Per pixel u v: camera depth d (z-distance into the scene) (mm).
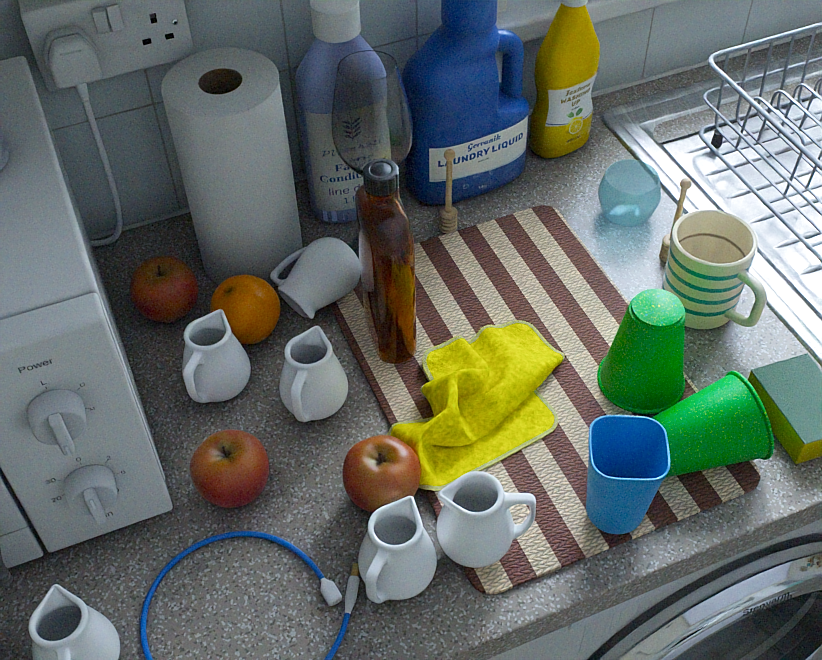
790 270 1125
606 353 1042
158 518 933
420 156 1149
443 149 1136
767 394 970
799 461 951
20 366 732
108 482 831
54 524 869
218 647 851
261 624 863
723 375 1026
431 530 918
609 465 910
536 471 951
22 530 858
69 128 1073
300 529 922
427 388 991
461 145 1139
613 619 1126
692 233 1063
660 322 927
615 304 1086
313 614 868
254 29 1078
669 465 833
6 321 732
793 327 1061
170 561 899
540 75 1172
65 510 862
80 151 1097
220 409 1013
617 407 997
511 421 987
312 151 1109
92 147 1099
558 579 884
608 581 882
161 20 990
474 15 1042
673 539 907
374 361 1043
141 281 1044
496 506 831
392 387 1020
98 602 880
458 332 1066
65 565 904
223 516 933
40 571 901
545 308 1085
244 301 1021
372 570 807
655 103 1316
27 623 869
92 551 912
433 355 1033
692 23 1317
